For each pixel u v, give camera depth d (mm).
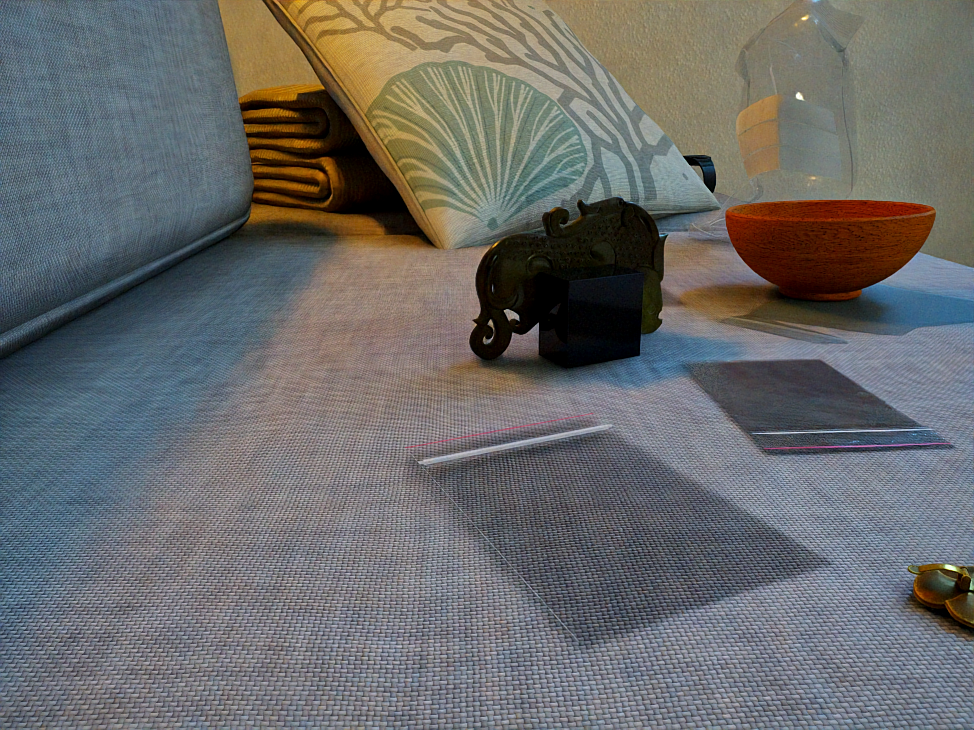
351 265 589
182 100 558
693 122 1314
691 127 1316
